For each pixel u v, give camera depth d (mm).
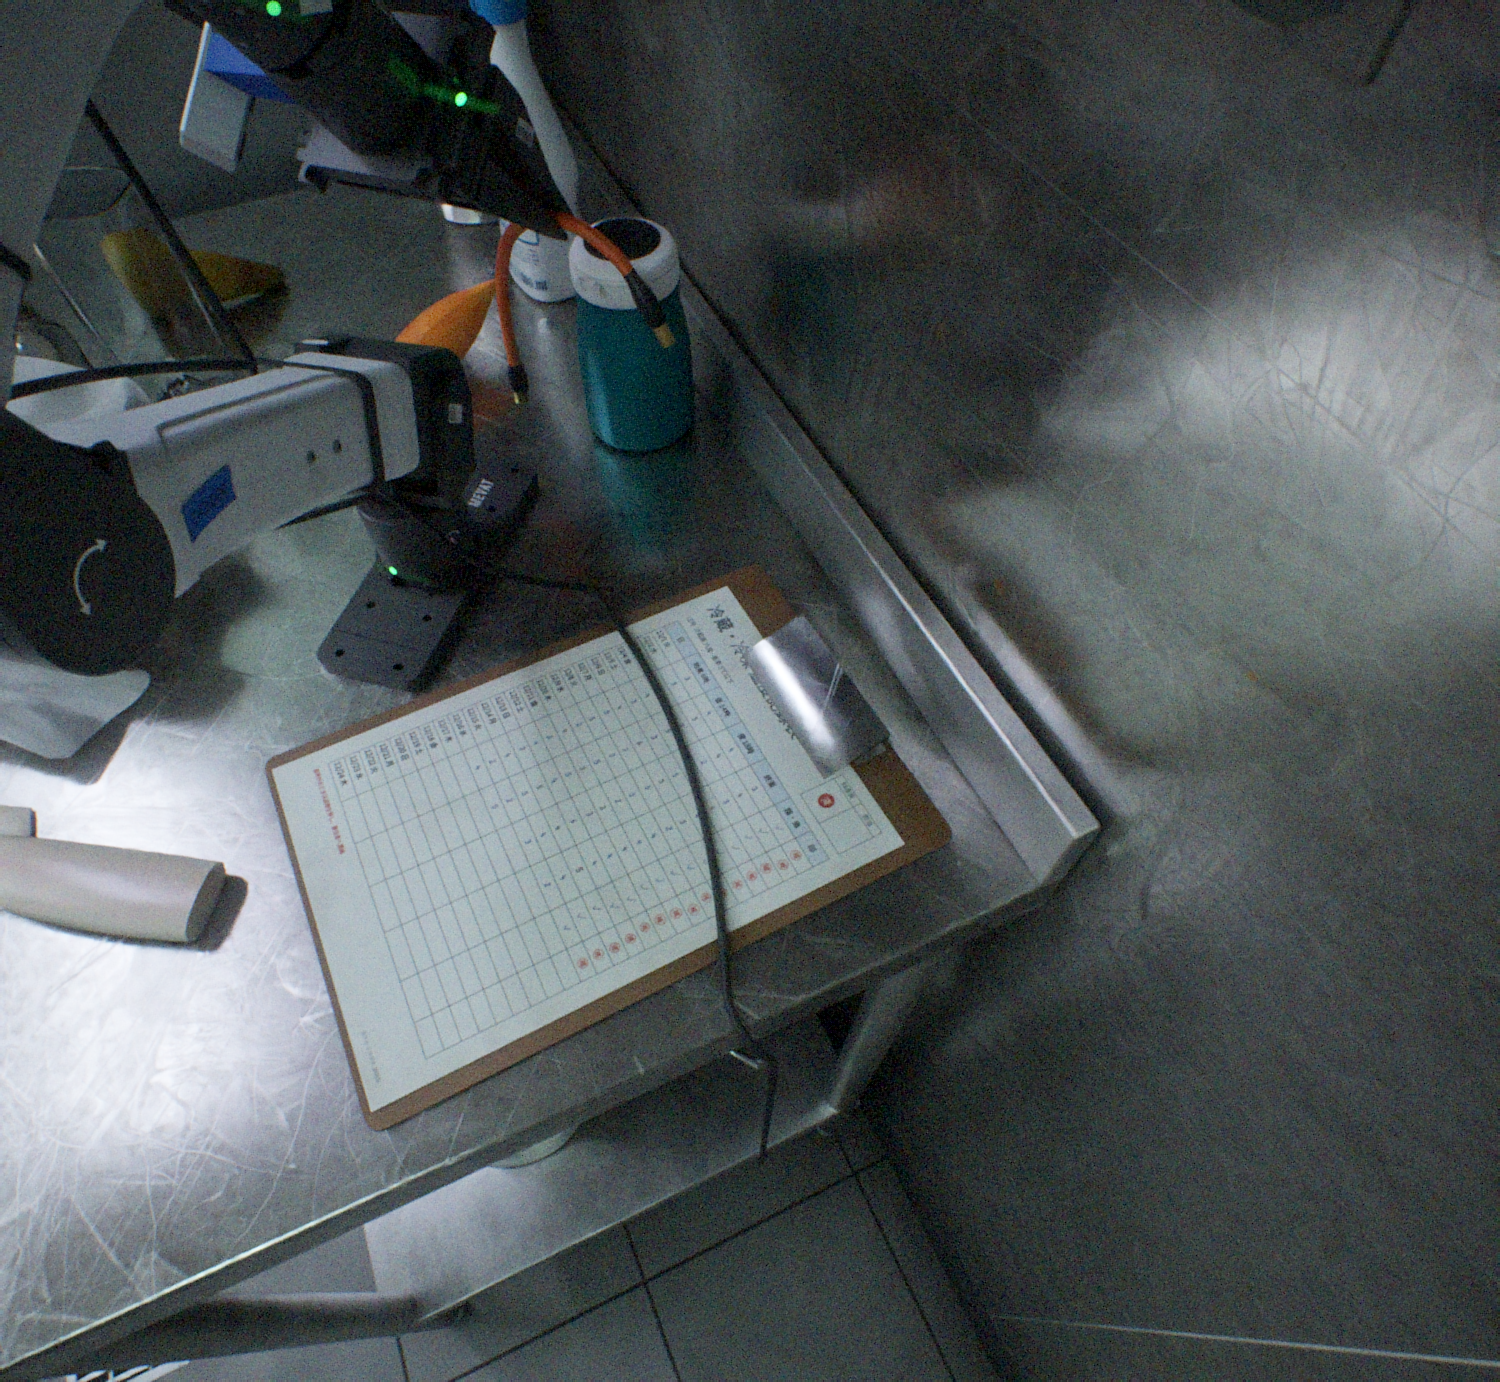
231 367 425
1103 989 486
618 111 683
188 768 516
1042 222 324
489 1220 971
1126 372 313
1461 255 208
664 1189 984
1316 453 258
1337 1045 337
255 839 491
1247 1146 415
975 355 388
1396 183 215
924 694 513
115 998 446
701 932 455
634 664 545
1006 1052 651
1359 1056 329
